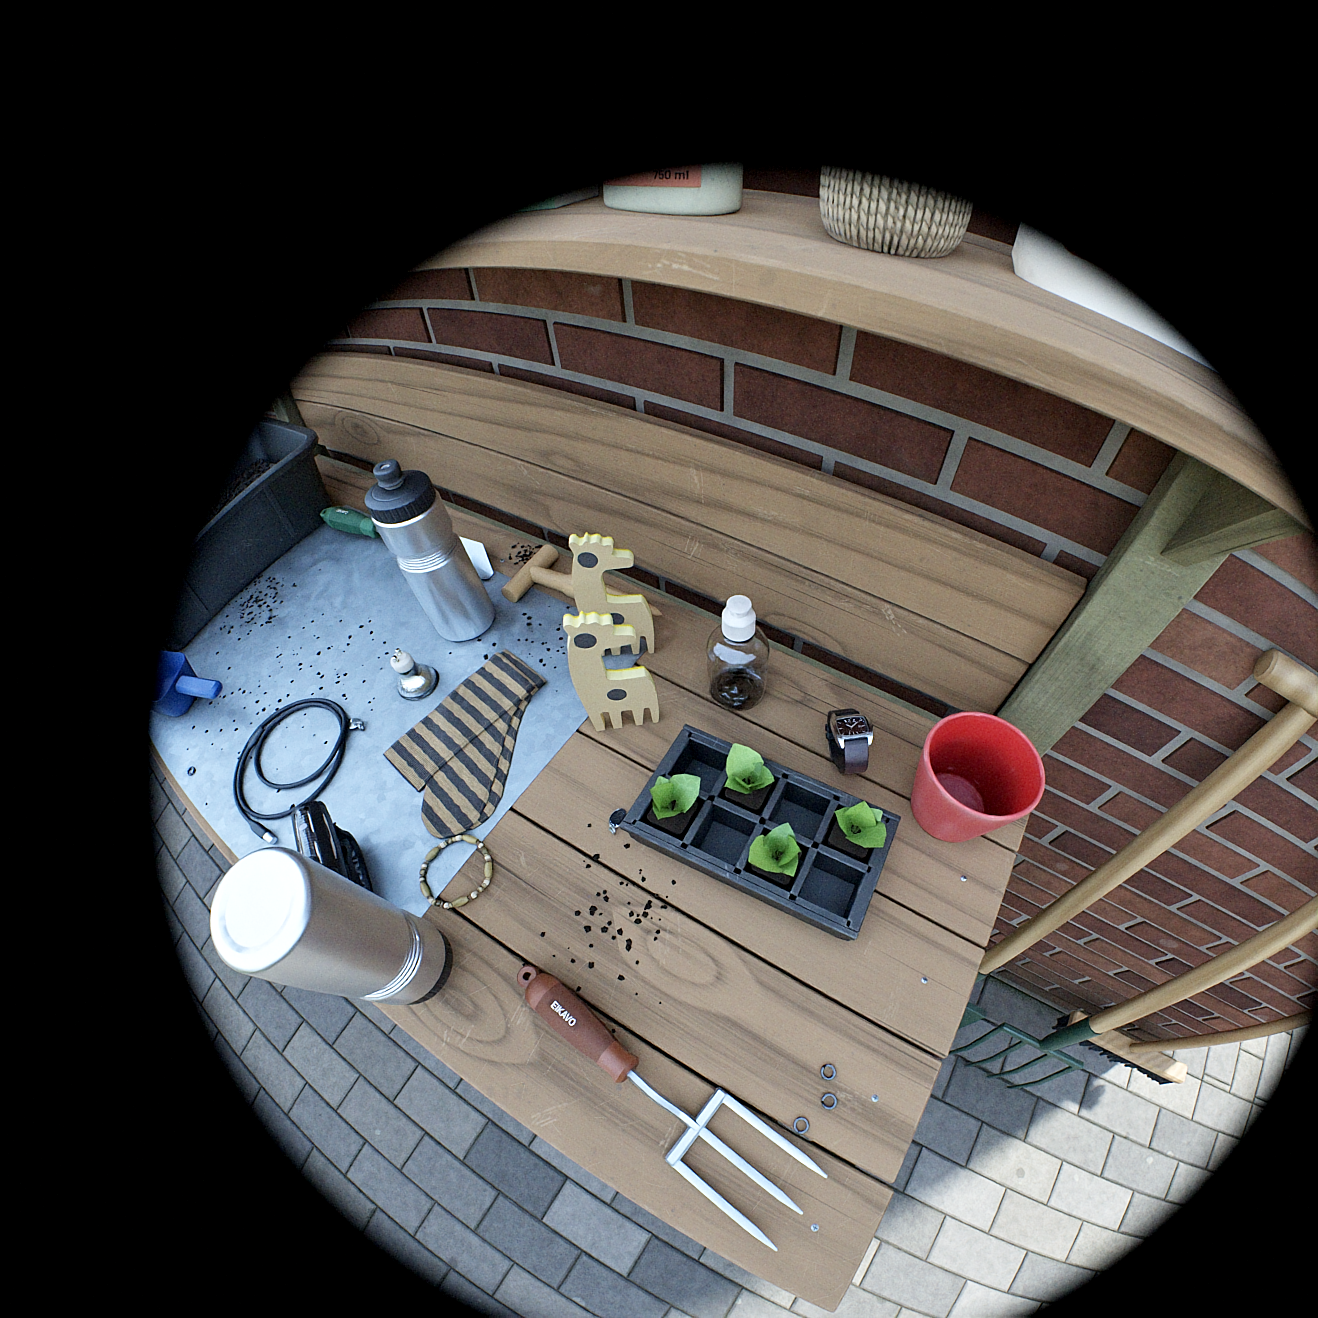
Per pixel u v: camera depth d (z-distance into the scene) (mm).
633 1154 381
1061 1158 1098
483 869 483
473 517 724
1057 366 180
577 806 518
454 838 489
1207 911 690
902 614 530
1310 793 461
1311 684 369
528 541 700
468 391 568
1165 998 695
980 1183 1072
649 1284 955
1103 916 839
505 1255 962
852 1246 356
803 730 573
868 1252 1002
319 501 686
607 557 489
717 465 498
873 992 448
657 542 627
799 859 499
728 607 480
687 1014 433
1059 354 176
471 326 533
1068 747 604
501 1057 408
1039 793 439
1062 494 398
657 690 590
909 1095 410
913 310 189
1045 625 456
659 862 494
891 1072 418
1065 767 630
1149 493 360
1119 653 411
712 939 463
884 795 540
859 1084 413
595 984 441
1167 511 312
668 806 468
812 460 488
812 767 552
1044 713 503
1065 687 466
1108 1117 1137
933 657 554
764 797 485
